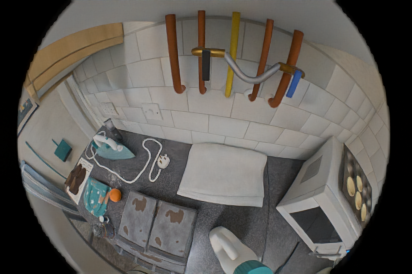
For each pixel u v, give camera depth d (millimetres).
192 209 315
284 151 441
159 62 262
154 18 126
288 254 164
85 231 510
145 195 335
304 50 140
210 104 349
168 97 358
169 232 241
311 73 173
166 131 510
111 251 487
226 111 356
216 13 130
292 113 289
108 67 275
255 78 144
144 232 228
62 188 516
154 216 283
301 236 191
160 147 530
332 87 161
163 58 251
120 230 211
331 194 118
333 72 129
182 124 450
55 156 494
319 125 277
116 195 314
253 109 324
